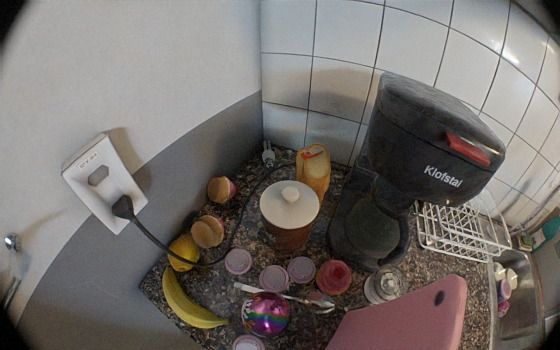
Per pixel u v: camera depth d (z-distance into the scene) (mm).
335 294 251
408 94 137
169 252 172
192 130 316
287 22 338
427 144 124
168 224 316
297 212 268
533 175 188
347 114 437
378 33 275
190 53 239
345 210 368
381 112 164
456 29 176
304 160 394
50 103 72
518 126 184
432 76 273
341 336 182
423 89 174
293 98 474
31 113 51
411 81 207
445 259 292
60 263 97
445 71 249
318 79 410
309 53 374
